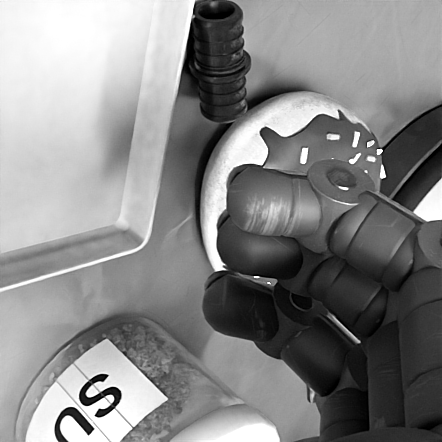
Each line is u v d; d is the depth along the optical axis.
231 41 0.235
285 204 0.147
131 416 0.258
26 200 0.230
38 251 0.242
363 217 0.146
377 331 0.159
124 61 0.229
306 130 0.271
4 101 0.206
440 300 0.131
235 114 0.256
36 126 0.218
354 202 0.147
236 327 0.174
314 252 0.164
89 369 0.274
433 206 0.374
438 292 0.132
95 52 0.220
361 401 0.164
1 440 0.287
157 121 0.242
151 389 0.266
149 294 0.307
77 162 0.237
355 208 0.147
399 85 0.367
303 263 0.168
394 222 0.145
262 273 0.168
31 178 0.227
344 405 0.164
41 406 0.274
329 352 0.172
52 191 0.236
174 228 0.296
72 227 0.250
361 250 0.146
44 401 0.274
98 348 0.280
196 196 0.296
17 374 0.274
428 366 0.121
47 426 0.270
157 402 0.261
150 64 0.236
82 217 0.251
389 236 0.144
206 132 0.280
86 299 0.280
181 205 0.292
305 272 0.169
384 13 0.324
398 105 0.377
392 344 0.152
